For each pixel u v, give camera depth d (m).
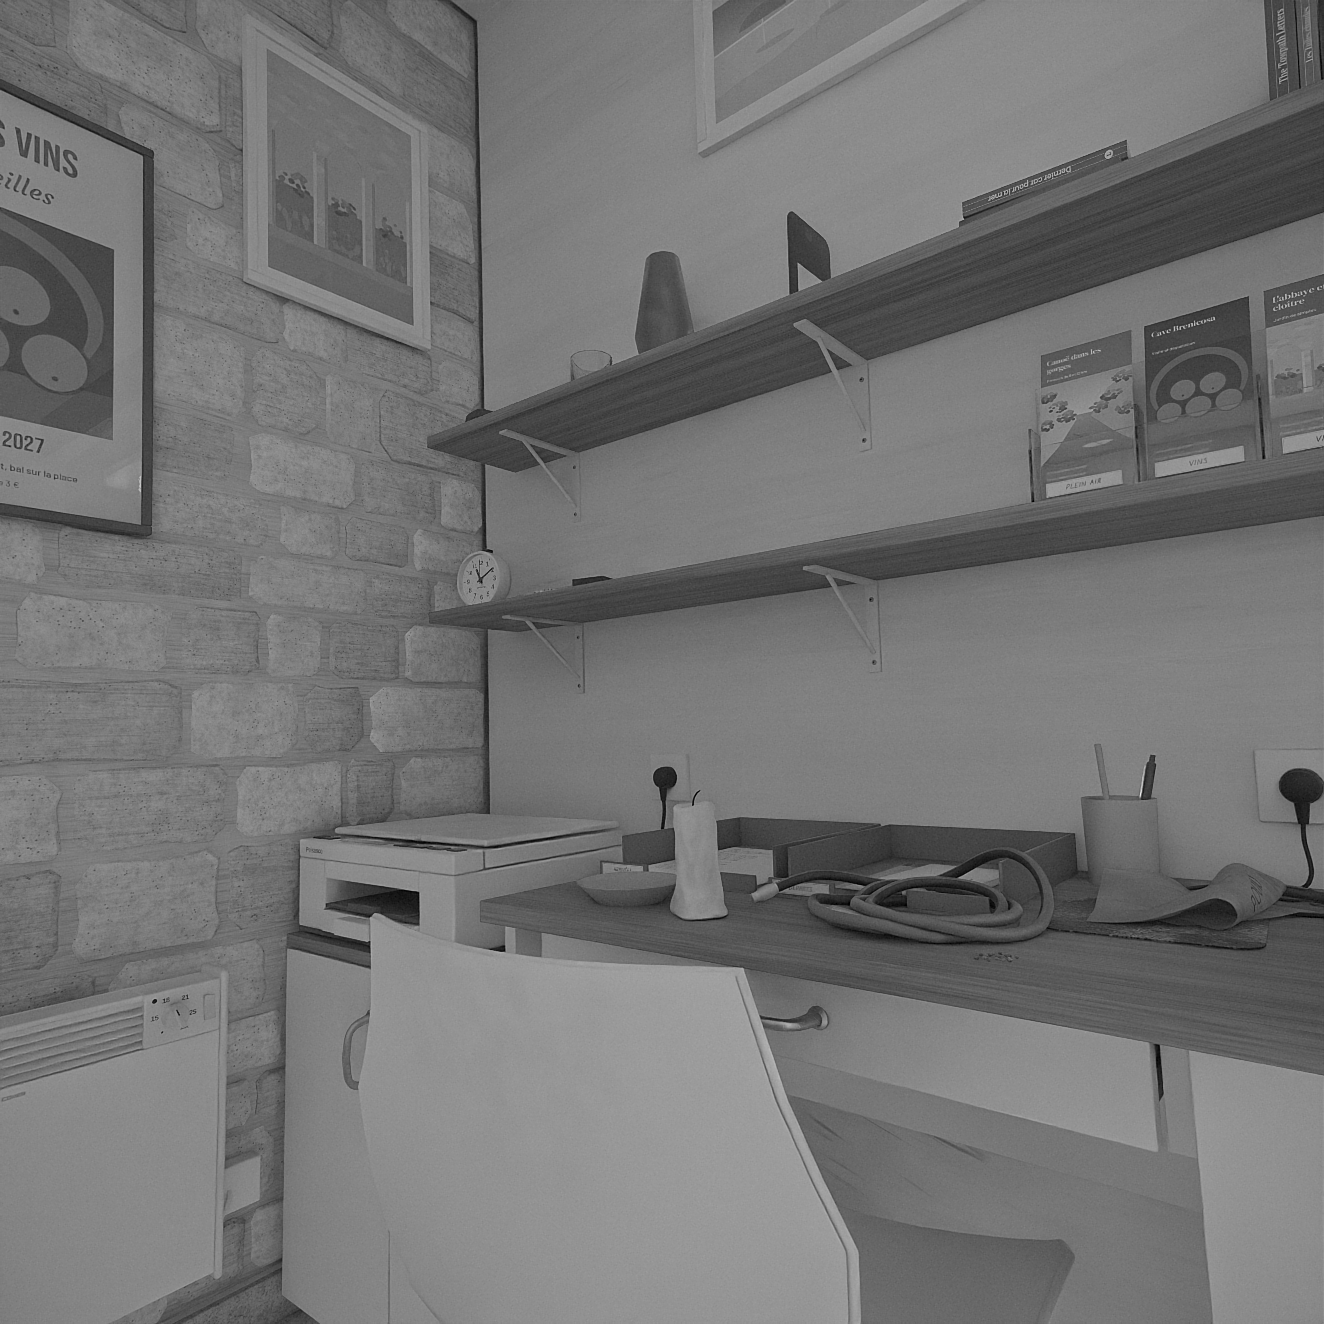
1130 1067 0.632
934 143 1.298
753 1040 0.485
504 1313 0.590
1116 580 1.118
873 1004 0.757
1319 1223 0.548
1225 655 1.042
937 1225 1.232
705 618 1.529
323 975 1.406
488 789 1.912
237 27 1.571
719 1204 0.496
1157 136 1.112
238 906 1.466
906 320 1.220
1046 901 0.809
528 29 1.892
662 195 1.632
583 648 1.712
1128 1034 0.589
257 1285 1.434
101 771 1.328
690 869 0.882
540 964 0.536
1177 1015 0.572
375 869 1.354
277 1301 1.456
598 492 1.707
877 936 0.788
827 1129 1.343
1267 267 1.033
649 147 1.657
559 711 1.751
